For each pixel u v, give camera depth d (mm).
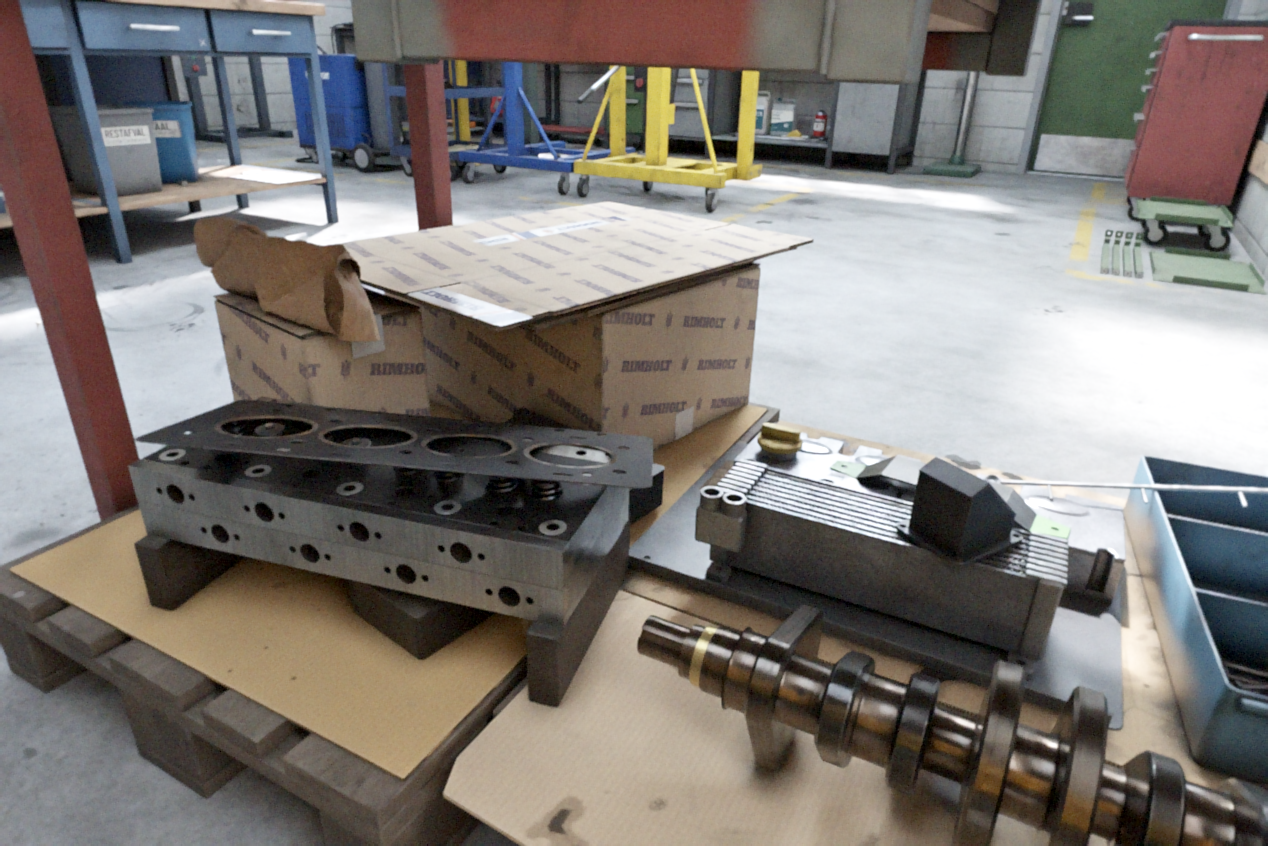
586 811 671
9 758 885
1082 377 2075
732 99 6589
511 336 1237
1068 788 538
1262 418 1861
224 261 1114
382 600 837
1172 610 867
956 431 1746
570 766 712
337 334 981
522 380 1250
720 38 469
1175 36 3868
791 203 4471
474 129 5787
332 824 718
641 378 1200
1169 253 3503
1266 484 1068
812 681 619
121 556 983
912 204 4558
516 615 767
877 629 894
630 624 893
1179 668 814
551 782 696
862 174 5720
